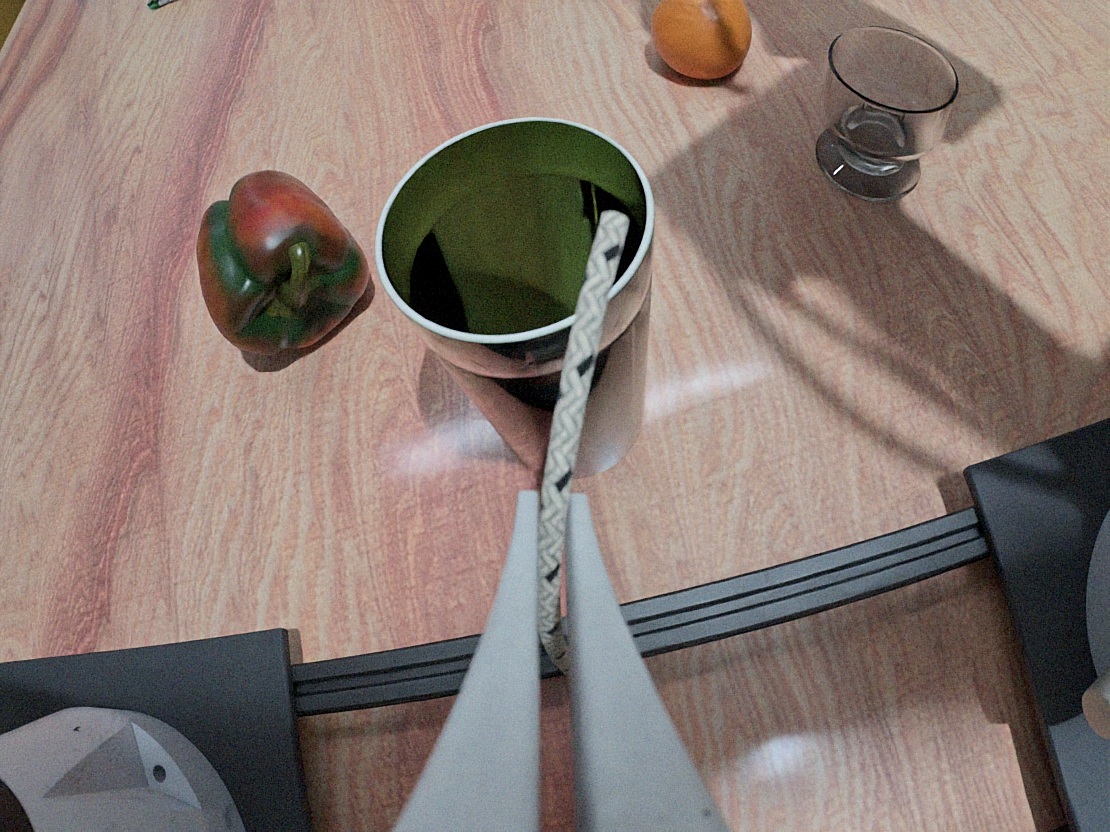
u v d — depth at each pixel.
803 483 0.271
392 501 0.294
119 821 0.175
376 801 0.244
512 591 0.103
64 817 0.162
